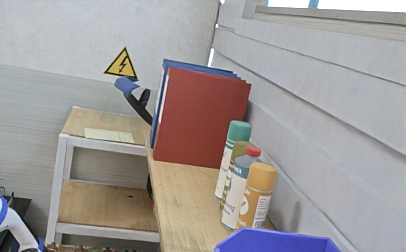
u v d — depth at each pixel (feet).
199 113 4.991
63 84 7.590
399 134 2.538
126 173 8.213
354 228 2.832
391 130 2.614
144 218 7.037
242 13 6.135
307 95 3.785
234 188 3.680
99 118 7.192
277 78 4.524
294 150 3.876
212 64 7.841
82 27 7.389
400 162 2.584
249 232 2.889
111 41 7.527
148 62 7.725
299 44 4.075
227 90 4.972
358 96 3.012
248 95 5.029
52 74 7.515
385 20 3.040
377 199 2.659
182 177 4.721
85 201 7.195
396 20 2.919
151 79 7.815
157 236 6.642
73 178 8.072
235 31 6.358
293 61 4.186
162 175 4.660
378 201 2.636
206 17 7.679
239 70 6.126
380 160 2.770
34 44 7.338
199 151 5.115
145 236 6.610
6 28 7.201
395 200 2.578
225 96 4.987
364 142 2.967
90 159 8.027
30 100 7.572
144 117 7.044
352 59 3.133
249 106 5.276
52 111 7.683
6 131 7.647
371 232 2.657
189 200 4.176
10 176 7.871
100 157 8.048
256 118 4.970
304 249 2.983
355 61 3.090
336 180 3.129
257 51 5.286
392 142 2.589
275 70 4.612
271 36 4.845
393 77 2.648
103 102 7.786
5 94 7.478
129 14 7.456
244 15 6.139
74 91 7.652
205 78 4.893
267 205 3.435
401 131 2.525
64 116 7.740
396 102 2.607
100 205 7.165
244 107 5.060
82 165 8.033
